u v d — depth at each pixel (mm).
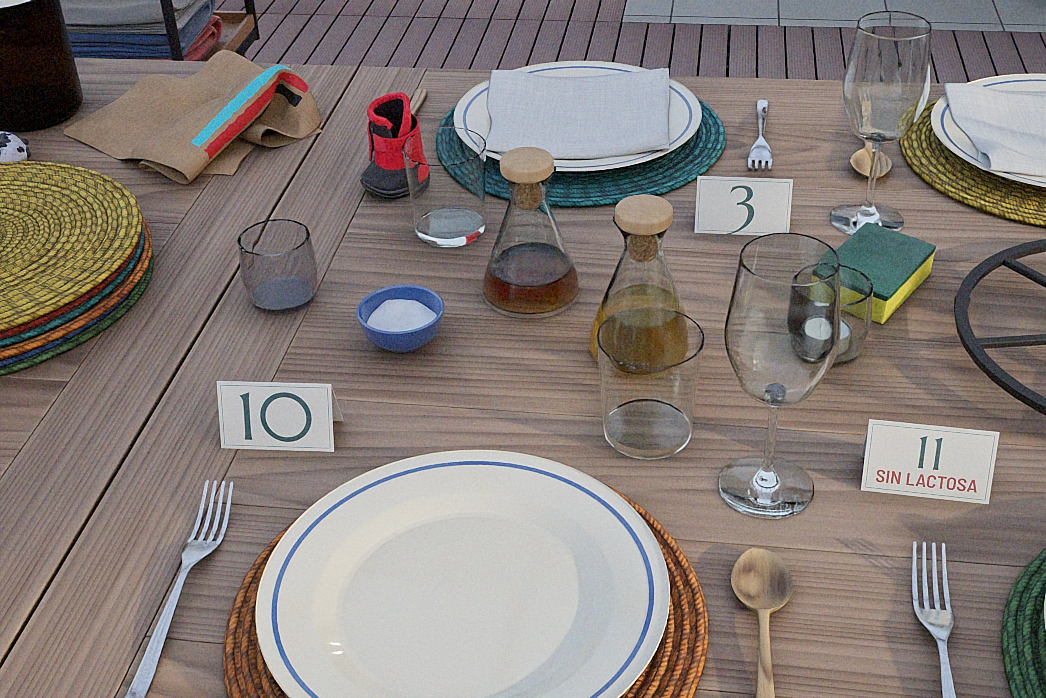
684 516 936
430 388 1069
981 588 870
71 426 1044
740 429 1013
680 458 988
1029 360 1073
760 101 1478
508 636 831
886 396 1041
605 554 875
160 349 1127
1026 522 920
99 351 1128
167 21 2784
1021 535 909
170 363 1110
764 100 1479
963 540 907
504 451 953
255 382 998
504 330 1133
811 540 912
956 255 1207
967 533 913
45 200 1247
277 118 1475
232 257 1247
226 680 820
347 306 1172
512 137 1357
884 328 1116
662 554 862
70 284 1123
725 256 1219
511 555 890
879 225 1191
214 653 847
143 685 824
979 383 1050
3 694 825
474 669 810
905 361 1077
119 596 891
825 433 1006
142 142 1447
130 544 932
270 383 997
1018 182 1298
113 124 1466
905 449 937
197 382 1087
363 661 818
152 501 968
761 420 1021
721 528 925
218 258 1247
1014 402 1029
